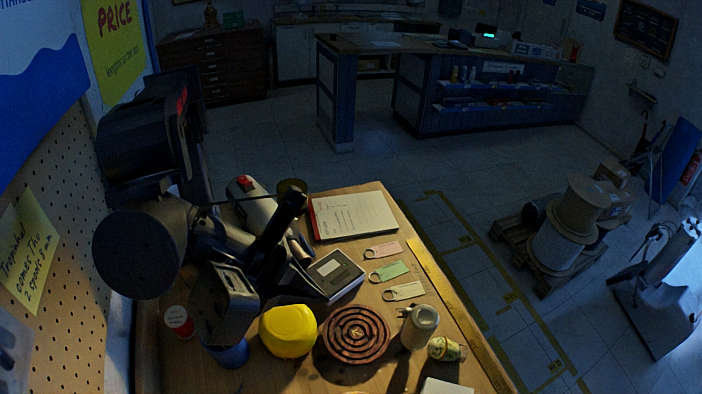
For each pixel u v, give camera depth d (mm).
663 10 1725
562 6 3257
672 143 2001
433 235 1942
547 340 1330
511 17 4200
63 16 214
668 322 1009
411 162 2581
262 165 2476
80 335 267
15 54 142
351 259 686
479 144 2901
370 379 477
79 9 345
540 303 1519
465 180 2417
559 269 1505
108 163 189
